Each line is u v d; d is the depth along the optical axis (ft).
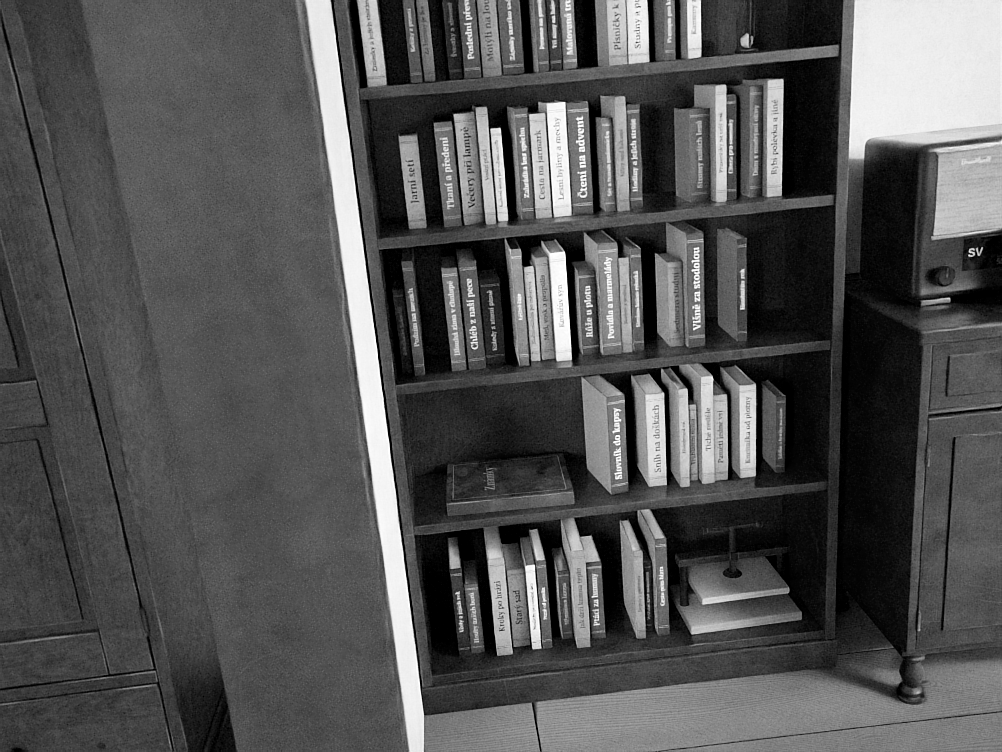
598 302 6.128
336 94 4.992
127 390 5.144
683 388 6.294
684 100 6.368
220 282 3.702
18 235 4.596
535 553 6.699
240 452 3.922
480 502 6.336
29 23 4.399
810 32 5.917
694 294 6.070
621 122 5.727
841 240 5.862
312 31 4.184
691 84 6.340
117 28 3.399
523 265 6.073
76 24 4.994
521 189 5.825
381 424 5.626
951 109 6.585
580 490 6.563
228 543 4.042
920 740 6.062
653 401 6.336
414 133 6.041
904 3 6.345
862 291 6.386
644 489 6.494
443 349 6.619
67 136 4.694
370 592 4.169
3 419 4.866
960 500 5.842
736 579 6.954
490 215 5.812
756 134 5.853
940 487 5.819
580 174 5.828
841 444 6.821
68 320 4.738
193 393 3.829
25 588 5.168
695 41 5.701
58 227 4.599
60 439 4.922
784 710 6.423
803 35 6.028
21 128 4.451
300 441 3.928
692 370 6.449
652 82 6.315
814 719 6.317
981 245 5.805
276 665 4.242
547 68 5.631
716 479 6.526
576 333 6.418
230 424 3.881
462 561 7.292
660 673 6.711
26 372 4.825
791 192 6.013
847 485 6.793
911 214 5.770
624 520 7.296
